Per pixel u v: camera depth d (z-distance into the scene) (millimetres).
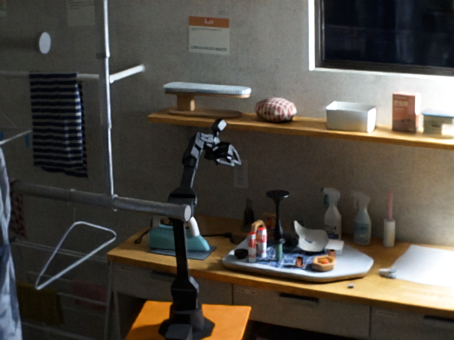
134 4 3933
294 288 3203
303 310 3233
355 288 3156
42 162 4009
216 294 3394
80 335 4549
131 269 3557
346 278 3220
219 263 3438
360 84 3531
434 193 3488
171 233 3549
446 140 3243
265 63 3704
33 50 1483
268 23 3655
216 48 3793
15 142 4451
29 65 4294
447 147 3208
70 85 3827
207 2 3763
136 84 4025
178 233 2915
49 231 4478
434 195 3489
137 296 3596
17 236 4597
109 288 3905
